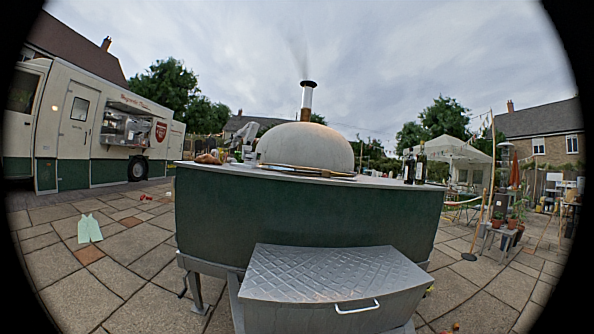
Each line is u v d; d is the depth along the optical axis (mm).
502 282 460
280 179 701
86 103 2280
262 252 559
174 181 695
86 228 823
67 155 1169
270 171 851
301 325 329
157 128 4023
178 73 9381
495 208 1985
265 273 434
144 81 7744
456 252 1404
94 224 980
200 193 695
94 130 1823
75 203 1056
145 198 2427
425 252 743
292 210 712
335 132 1727
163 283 811
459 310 513
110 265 659
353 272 461
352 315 336
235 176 704
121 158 2719
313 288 382
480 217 1193
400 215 736
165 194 2920
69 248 431
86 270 422
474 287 659
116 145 2524
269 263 493
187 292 827
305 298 339
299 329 328
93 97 1631
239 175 705
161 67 8694
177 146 5338
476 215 2864
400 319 343
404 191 739
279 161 1536
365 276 433
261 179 709
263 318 325
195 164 687
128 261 833
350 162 1684
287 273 448
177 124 5162
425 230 744
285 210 711
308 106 2537
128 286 594
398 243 734
